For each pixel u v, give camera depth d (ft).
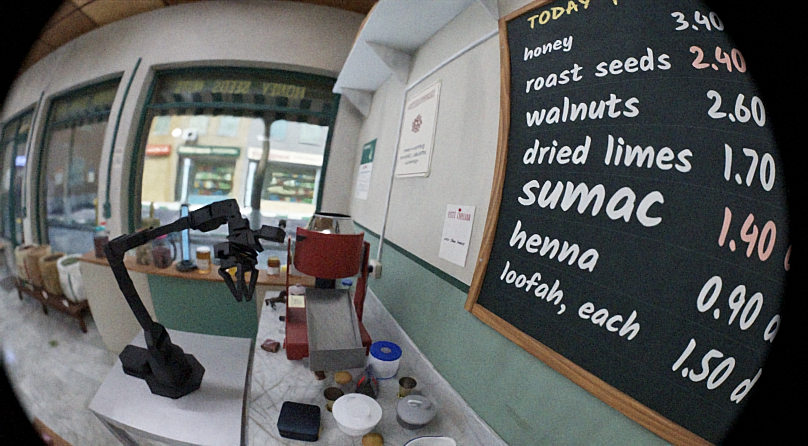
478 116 1.807
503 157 1.479
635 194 0.658
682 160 0.382
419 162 2.761
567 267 1.024
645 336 0.517
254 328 3.982
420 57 2.867
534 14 0.949
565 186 1.057
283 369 2.039
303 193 44.569
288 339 2.193
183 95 7.021
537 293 1.190
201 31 3.291
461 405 1.554
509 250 1.441
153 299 3.029
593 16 0.527
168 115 7.584
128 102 3.001
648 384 0.398
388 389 2.028
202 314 3.516
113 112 2.808
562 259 1.060
